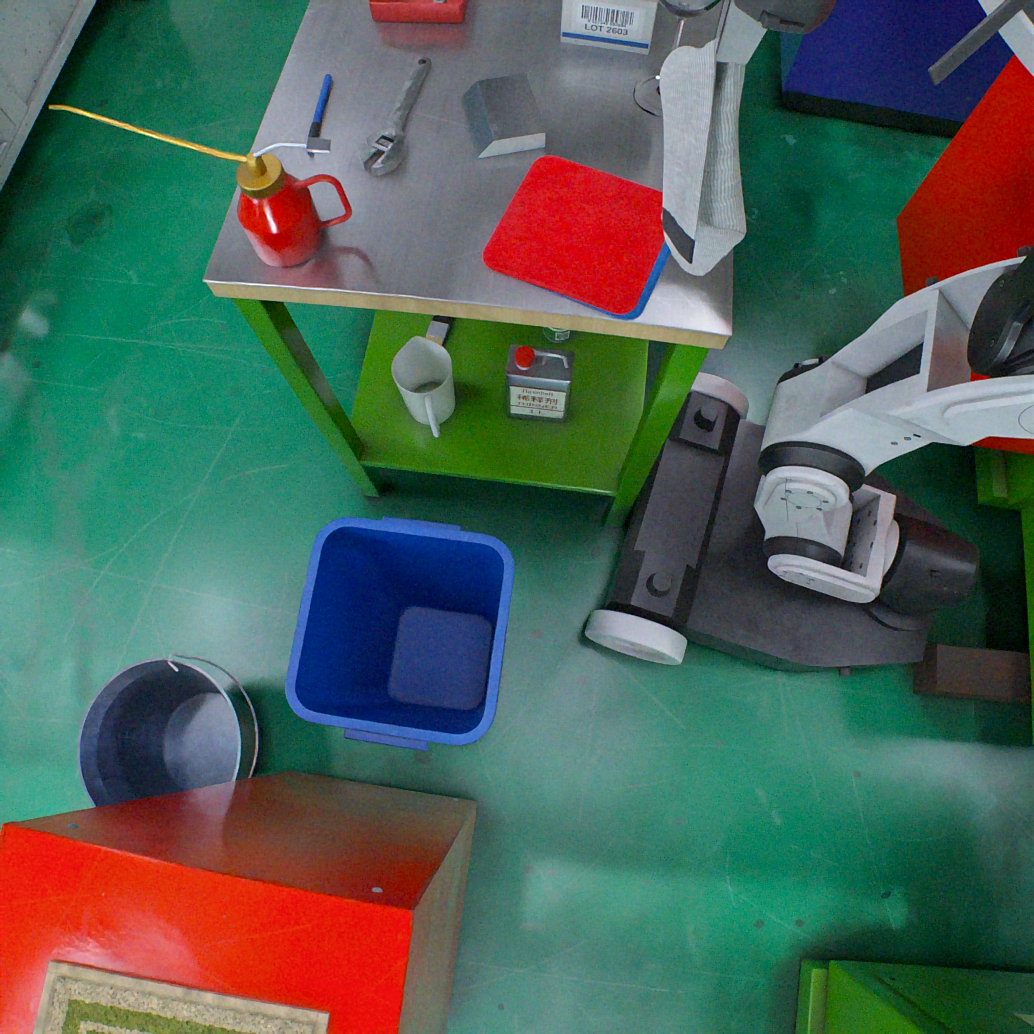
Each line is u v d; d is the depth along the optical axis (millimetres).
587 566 1494
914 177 1812
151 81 1916
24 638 1441
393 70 839
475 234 762
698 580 1314
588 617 1464
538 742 1392
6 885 532
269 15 1992
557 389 1207
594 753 1385
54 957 517
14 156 1711
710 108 429
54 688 1411
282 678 1424
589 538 1512
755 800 1357
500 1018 1239
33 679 1416
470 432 1340
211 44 1958
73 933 522
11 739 1378
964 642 1446
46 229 1759
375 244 758
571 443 1334
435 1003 853
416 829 902
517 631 1455
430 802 1185
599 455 1327
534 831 1342
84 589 1474
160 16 2000
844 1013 1114
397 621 1450
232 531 1514
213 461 1561
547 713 1408
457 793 1362
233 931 526
